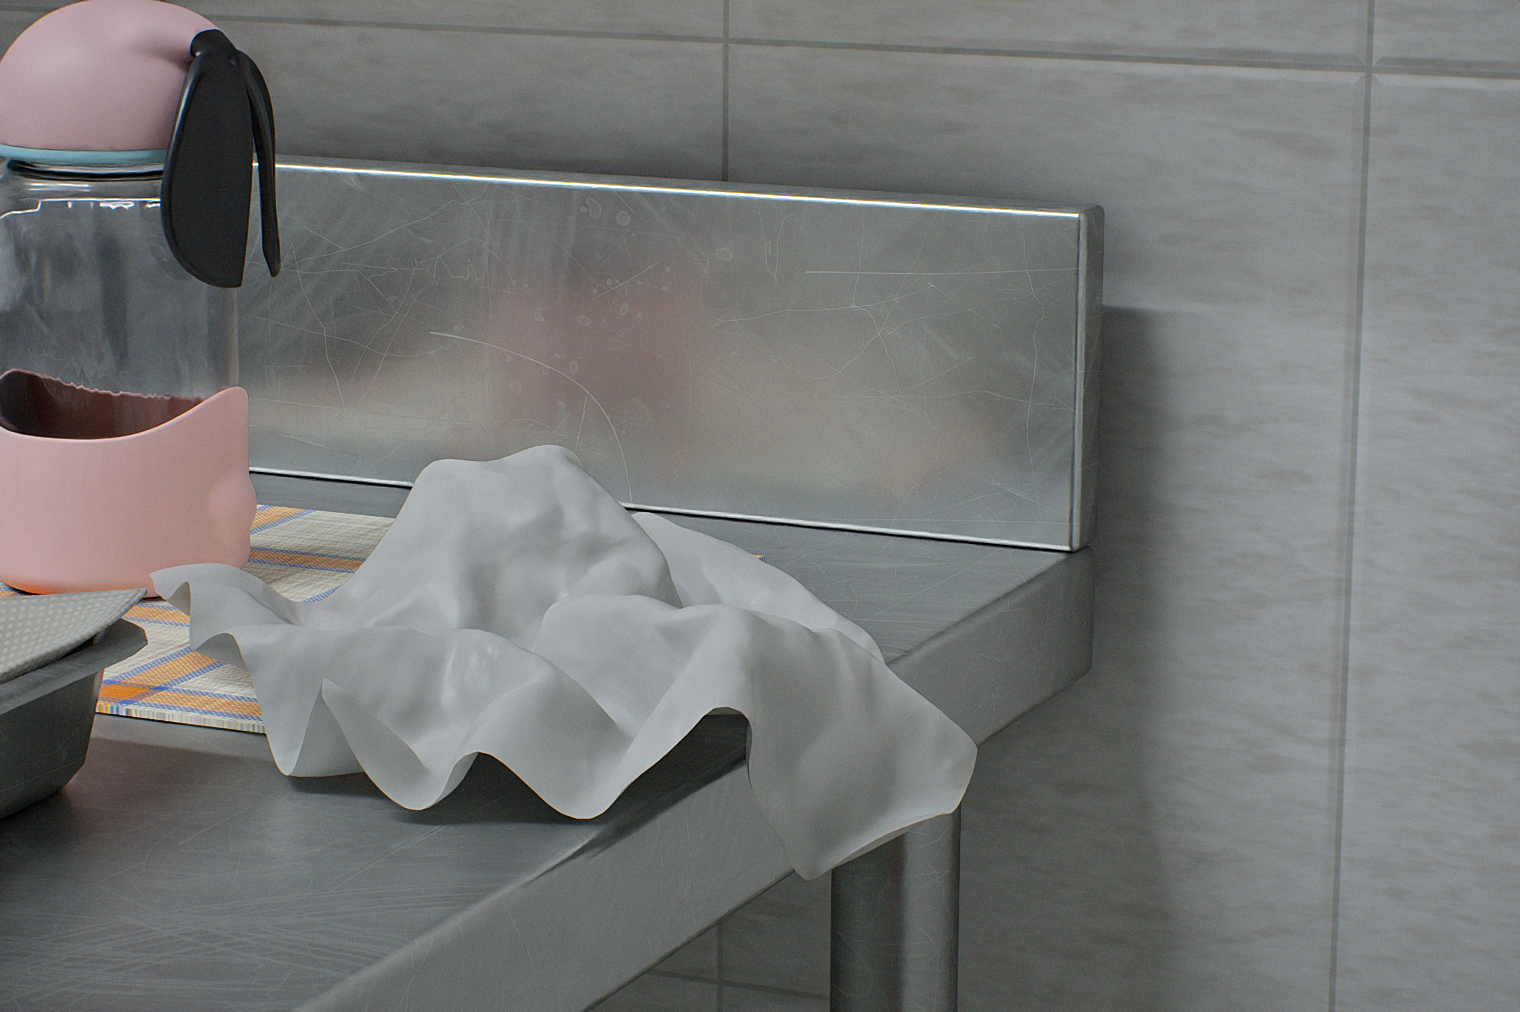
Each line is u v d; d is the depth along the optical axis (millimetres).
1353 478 1131
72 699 859
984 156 1158
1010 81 1151
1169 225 1139
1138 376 1152
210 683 962
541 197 1175
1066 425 1121
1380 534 1131
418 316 1200
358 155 1244
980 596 1074
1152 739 1171
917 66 1162
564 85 1210
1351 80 1110
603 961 851
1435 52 1098
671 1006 1255
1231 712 1159
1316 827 1155
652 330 1169
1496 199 1099
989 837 1198
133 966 755
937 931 1130
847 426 1148
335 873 816
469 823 853
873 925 1126
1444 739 1134
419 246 1195
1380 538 1131
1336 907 1157
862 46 1168
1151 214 1141
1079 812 1185
